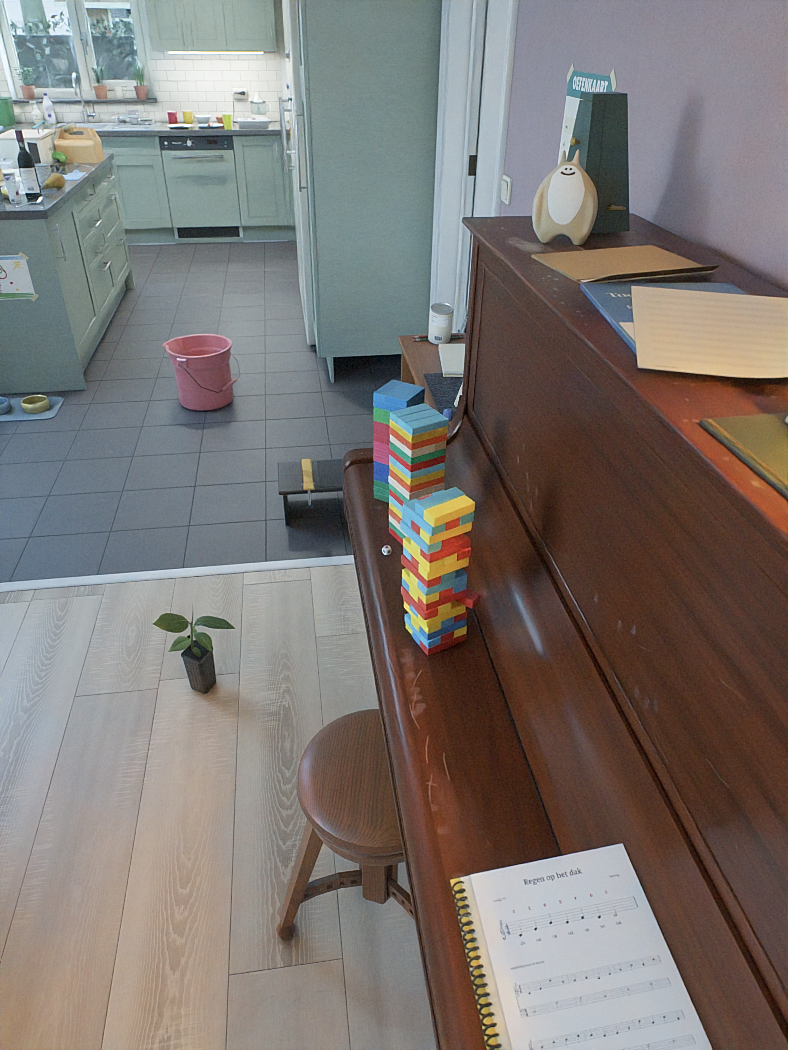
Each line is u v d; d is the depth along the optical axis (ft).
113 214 16.059
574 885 2.730
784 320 3.052
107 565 8.692
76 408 12.206
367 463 5.511
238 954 5.076
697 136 4.403
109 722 6.746
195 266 19.368
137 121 19.507
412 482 4.312
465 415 5.398
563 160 3.994
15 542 9.058
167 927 5.223
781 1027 2.109
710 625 2.367
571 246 4.182
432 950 2.673
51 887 5.457
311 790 4.259
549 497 3.798
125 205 20.393
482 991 2.499
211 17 18.984
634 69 5.099
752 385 2.577
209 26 19.085
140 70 20.836
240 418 11.952
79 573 8.561
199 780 6.238
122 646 7.567
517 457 4.295
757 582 2.105
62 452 10.957
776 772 2.082
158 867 5.593
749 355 2.734
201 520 9.495
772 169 3.762
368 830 4.050
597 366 2.975
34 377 12.550
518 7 7.318
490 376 4.745
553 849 2.941
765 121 3.788
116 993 4.865
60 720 6.760
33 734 6.624
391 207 11.614
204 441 11.285
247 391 12.830
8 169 13.329
